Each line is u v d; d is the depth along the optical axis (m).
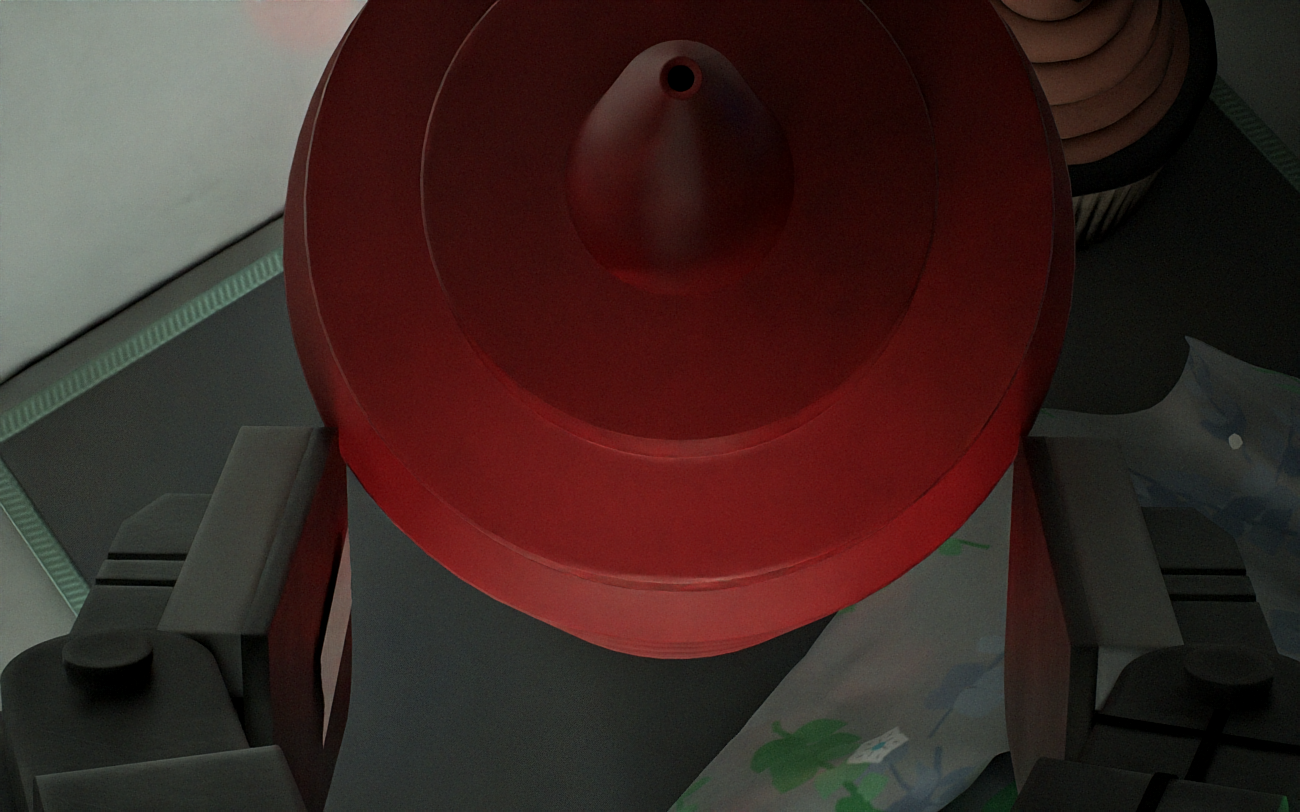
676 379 0.186
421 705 0.552
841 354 0.186
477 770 0.546
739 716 0.551
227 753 0.152
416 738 0.549
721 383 0.186
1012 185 0.196
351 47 0.197
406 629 0.558
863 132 0.187
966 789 0.522
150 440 0.576
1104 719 0.166
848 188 0.187
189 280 0.597
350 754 0.547
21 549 0.570
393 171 0.197
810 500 0.194
